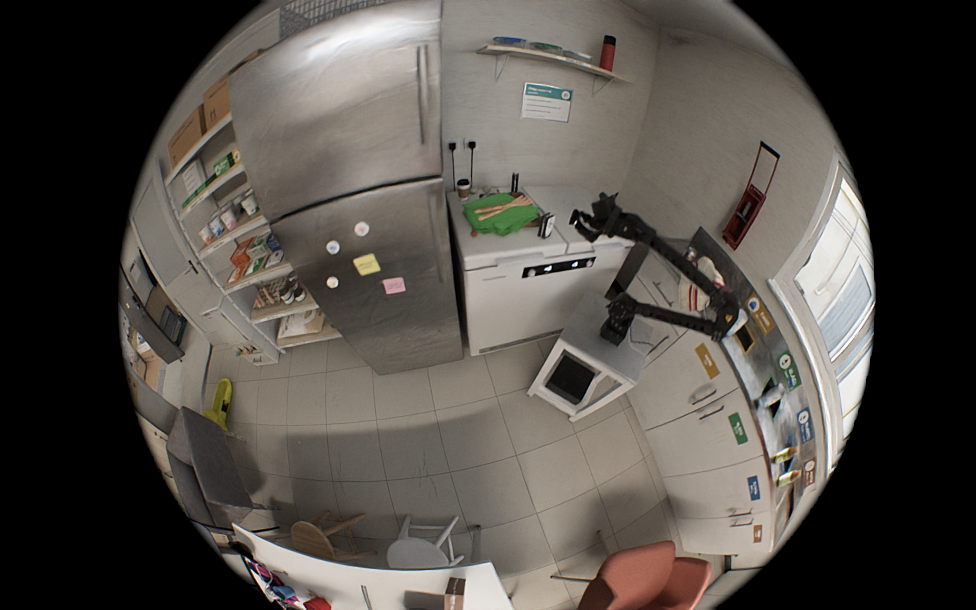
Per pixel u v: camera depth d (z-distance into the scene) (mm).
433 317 1093
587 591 360
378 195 582
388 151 496
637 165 1425
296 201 480
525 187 1320
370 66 302
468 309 1155
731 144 638
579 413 1180
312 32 144
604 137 1280
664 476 1000
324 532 489
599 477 1095
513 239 981
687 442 869
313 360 1445
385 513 884
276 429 1036
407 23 238
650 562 404
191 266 644
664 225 1364
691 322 563
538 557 766
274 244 954
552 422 1338
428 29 268
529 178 1437
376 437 1189
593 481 1081
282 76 198
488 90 925
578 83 951
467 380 1493
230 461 521
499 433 1286
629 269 1835
